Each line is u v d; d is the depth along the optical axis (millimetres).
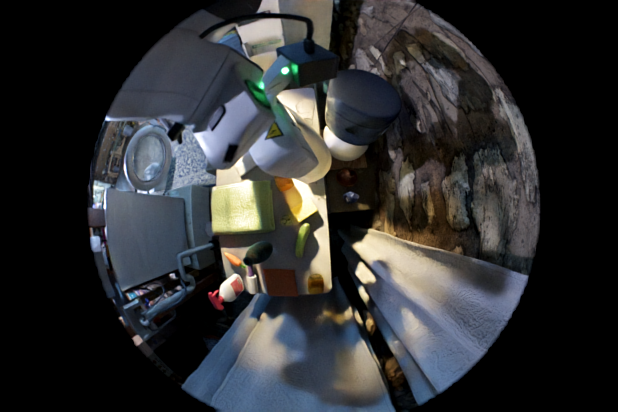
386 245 605
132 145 301
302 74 96
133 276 267
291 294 648
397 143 537
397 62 302
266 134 127
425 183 386
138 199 466
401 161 551
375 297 504
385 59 374
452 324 99
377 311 546
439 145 298
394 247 535
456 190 254
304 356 392
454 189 262
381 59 387
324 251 667
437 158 326
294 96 697
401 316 318
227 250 664
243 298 1391
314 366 325
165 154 717
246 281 658
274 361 325
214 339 874
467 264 155
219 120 75
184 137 1461
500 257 84
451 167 269
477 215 179
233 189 666
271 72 103
